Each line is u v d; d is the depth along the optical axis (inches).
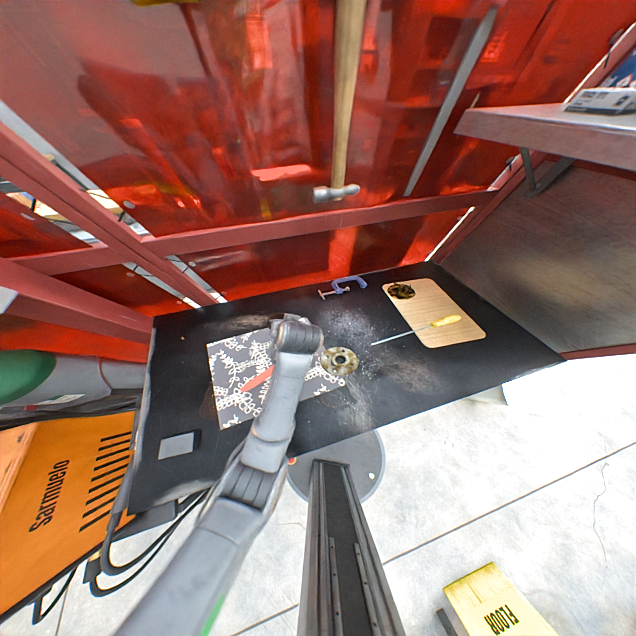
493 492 35.17
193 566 5.74
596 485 35.57
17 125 68.81
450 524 32.76
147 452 14.85
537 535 31.85
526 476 36.49
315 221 16.94
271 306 24.04
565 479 36.15
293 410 10.40
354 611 10.74
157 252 15.47
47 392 19.04
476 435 40.70
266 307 23.95
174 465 14.33
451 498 34.75
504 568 29.79
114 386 24.98
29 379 17.52
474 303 23.89
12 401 17.37
